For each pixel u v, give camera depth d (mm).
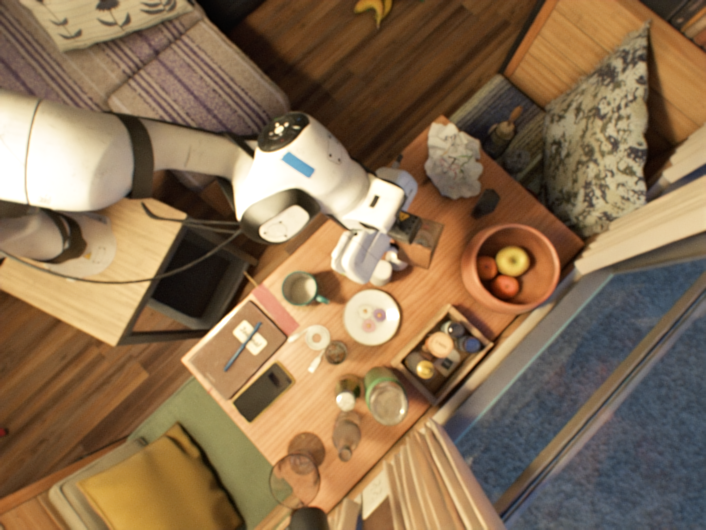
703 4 836
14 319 1701
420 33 1890
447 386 867
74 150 365
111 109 1453
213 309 1542
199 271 1465
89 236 893
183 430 1142
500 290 891
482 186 991
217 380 908
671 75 933
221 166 549
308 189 480
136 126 425
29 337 1687
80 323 941
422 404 909
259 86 1342
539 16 1078
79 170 371
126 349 1672
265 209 476
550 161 1132
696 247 653
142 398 1638
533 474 517
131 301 948
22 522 796
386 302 936
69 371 1661
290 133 435
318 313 947
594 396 547
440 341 807
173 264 1471
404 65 1864
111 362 1664
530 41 1158
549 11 1045
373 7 1849
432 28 1894
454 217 979
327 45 1889
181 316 1540
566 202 1051
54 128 358
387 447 895
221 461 1145
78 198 389
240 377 908
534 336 851
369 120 1822
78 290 954
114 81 1388
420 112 1824
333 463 891
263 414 911
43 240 768
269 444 900
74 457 1605
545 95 1266
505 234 915
